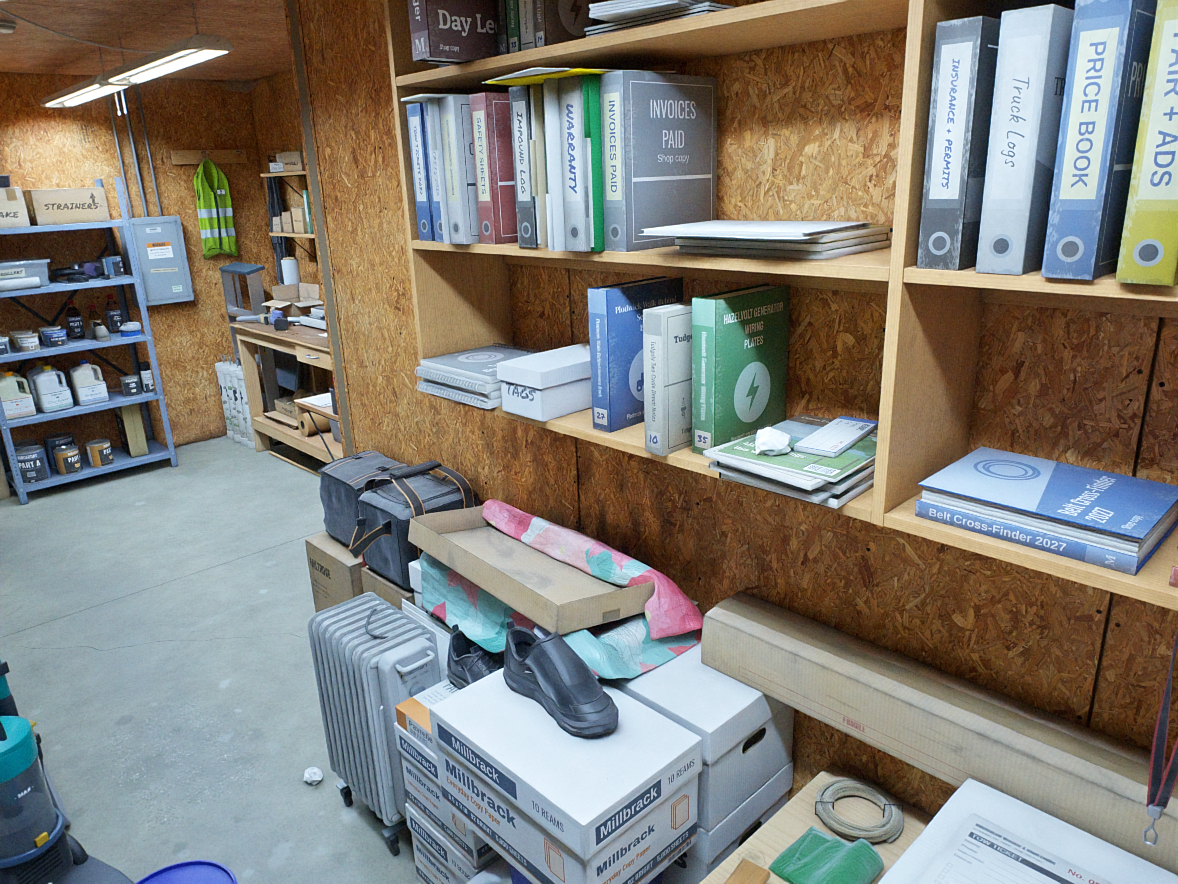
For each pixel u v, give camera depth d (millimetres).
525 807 1472
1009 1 1105
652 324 1430
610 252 1482
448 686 2062
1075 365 1233
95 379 5145
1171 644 1228
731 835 1703
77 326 5151
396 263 2553
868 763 1693
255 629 3417
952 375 1278
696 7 1278
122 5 3200
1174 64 828
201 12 3397
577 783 1443
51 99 4596
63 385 5025
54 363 5242
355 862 2225
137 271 5062
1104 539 1026
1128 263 898
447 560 2042
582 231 1486
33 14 3280
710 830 1647
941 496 1170
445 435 2586
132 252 5022
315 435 5153
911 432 1217
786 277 1536
